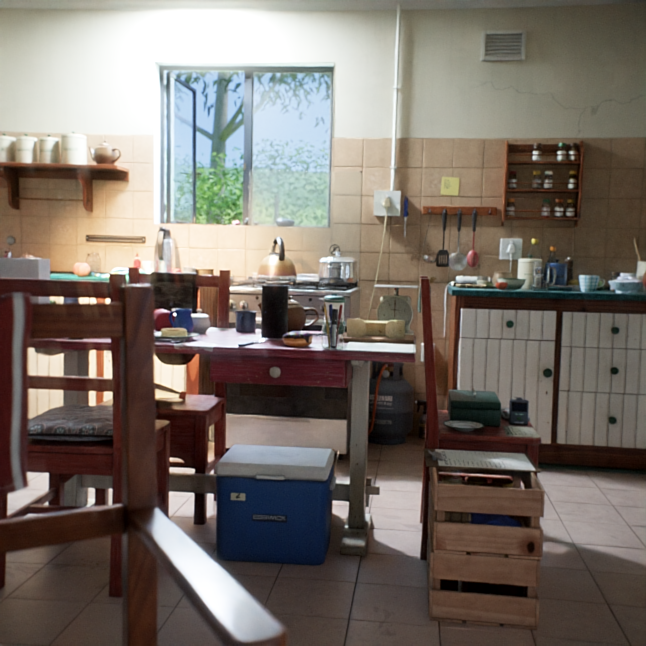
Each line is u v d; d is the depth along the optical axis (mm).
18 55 4847
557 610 2447
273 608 2396
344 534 2901
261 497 2712
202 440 3075
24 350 1096
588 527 3209
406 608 2419
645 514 3406
